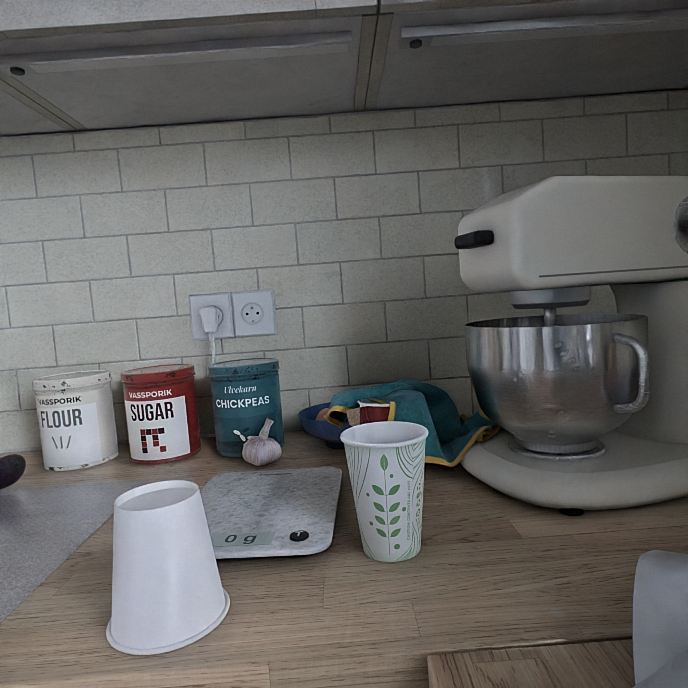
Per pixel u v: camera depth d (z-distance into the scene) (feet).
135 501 1.295
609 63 2.552
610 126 2.980
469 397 3.096
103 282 3.005
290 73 2.403
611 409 1.746
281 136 2.955
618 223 1.820
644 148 2.993
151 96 2.544
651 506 1.713
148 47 2.053
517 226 1.713
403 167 2.980
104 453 2.700
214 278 3.014
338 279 3.026
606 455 1.895
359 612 1.252
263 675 1.097
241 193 2.977
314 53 2.140
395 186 2.988
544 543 1.520
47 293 3.005
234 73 2.361
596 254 1.802
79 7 1.882
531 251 1.725
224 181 2.970
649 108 2.975
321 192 2.984
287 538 1.545
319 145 2.962
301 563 1.507
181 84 2.435
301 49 2.098
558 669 1.019
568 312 3.064
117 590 1.194
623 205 1.821
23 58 2.048
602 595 1.248
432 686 1.035
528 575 1.358
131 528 1.173
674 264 1.905
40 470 2.647
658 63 2.595
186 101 2.636
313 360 3.062
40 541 1.782
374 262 3.021
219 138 2.950
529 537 1.563
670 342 2.015
